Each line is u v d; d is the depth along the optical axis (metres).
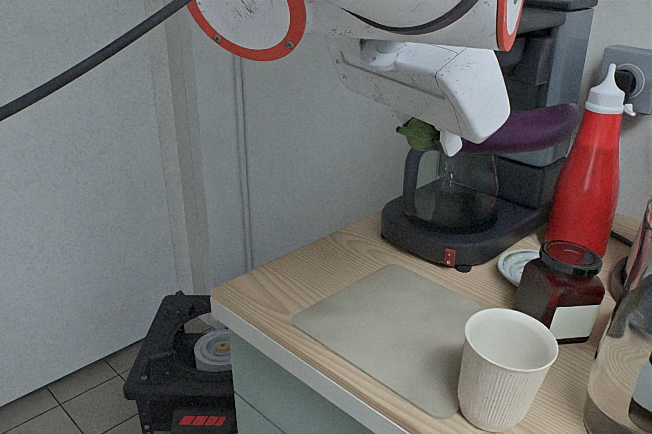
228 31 0.354
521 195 0.852
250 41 0.353
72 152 1.636
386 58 0.480
